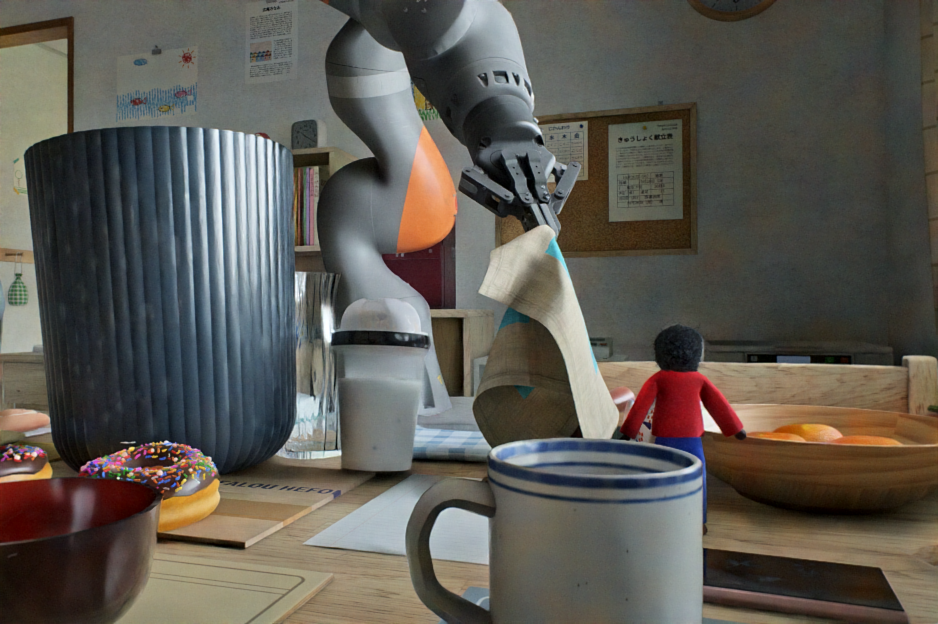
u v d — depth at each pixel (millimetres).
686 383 538
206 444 656
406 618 397
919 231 1873
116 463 560
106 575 307
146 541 329
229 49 2892
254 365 685
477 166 758
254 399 684
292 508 600
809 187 2231
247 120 2863
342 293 1291
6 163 4117
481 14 819
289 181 751
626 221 2389
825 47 2221
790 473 567
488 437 736
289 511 591
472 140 780
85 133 642
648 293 2378
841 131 2205
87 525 389
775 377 975
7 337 4115
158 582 439
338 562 485
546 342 697
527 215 716
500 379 676
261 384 690
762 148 2274
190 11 2952
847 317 2195
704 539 532
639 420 539
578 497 275
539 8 2501
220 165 666
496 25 827
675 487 279
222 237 666
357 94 1196
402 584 446
